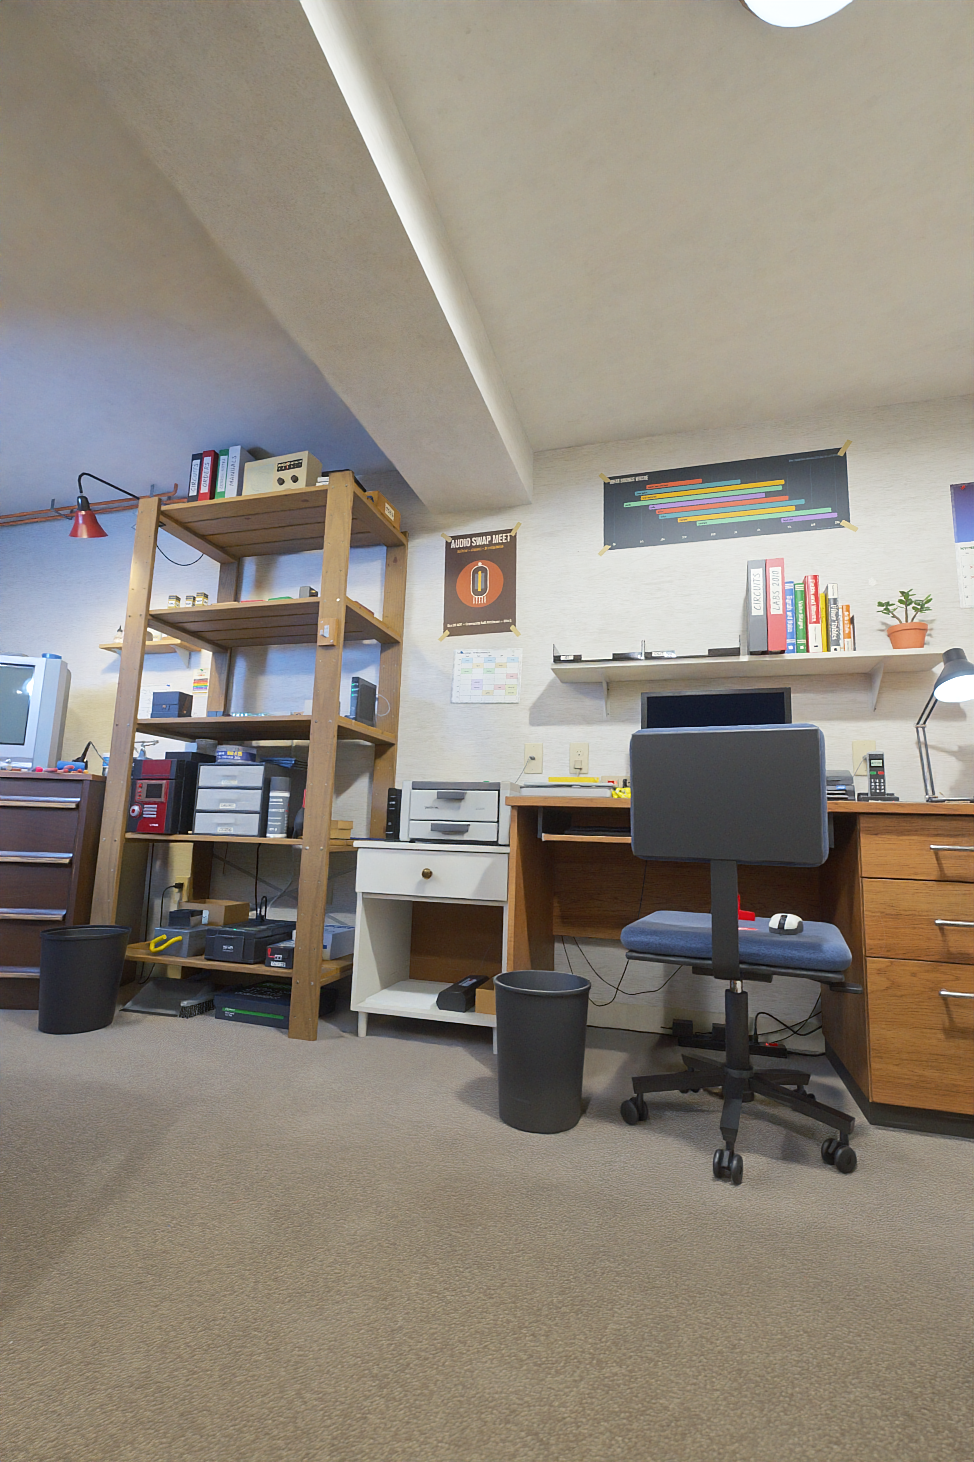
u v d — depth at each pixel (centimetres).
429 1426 71.4
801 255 171.7
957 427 221.2
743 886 212.5
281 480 238.9
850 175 150.8
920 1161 135.5
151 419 250.5
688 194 156.5
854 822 162.0
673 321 194.9
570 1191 119.7
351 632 258.3
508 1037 147.0
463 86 135.4
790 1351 83.6
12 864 227.7
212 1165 124.7
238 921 246.8
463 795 201.7
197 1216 108.3
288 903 264.7
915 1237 109.0
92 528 241.3
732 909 130.5
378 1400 74.4
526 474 251.4
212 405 240.9
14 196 162.5
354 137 124.9
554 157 149.0
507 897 195.8
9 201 163.9
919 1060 147.6
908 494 222.4
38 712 263.0
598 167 150.9
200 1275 94.1
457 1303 90.2
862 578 222.6
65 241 174.7
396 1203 114.0
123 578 313.8
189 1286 91.8
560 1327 86.4
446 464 234.6
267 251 150.2
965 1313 91.5
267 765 224.2
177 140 126.5
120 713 238.2
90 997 201.4
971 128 140.2
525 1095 143.5
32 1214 107.4
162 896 269.0
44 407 245.3
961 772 206.3
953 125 139.7
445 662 260.9
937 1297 94.6
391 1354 81.0
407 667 265.2
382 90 133.0
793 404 230.0
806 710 221.5
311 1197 115.0
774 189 154.6
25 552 334.5
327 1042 198.8
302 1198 114.6
